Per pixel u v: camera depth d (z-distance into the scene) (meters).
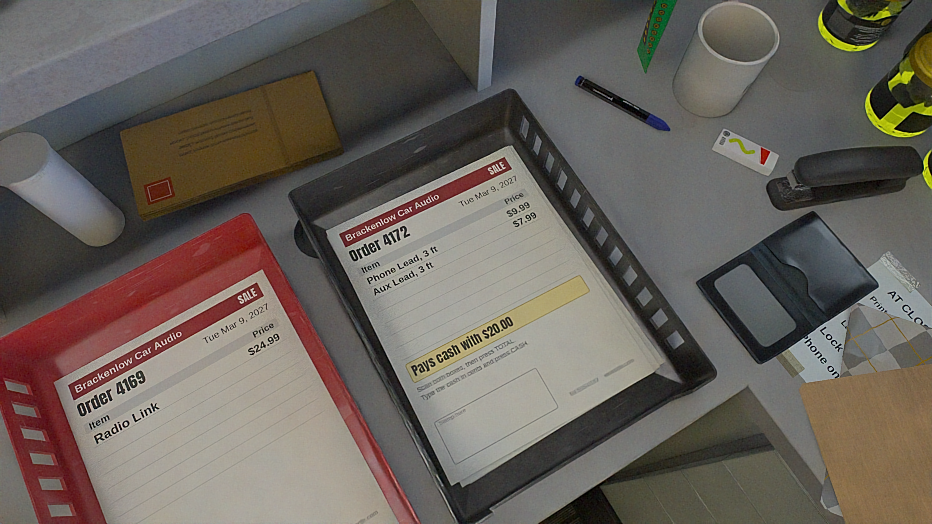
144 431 0.579
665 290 0.637
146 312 0.624
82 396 0.591
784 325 0.621
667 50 0.752
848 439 0.579
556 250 0.641
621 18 0.770
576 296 0.622
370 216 0.655
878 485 0.564
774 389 0.600
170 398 0.590
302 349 0.608
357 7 0.758
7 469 0.572
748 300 0.631
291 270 0.645
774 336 0.617
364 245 0.643
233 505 0.555
